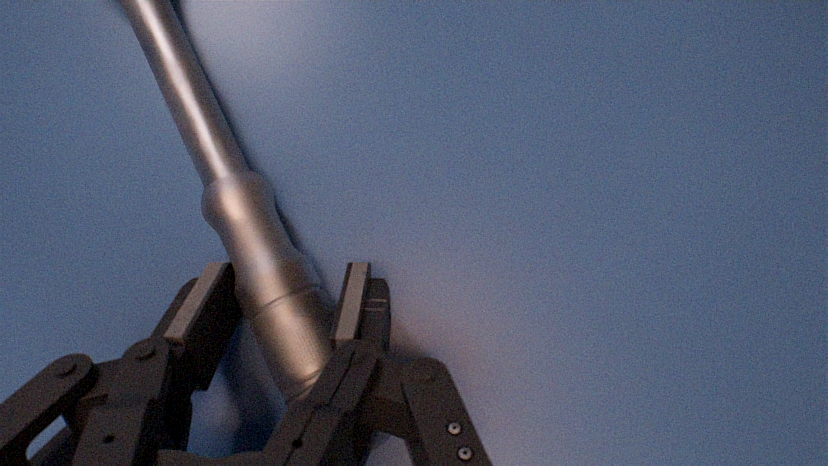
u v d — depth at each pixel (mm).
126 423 112
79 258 191
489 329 189
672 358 189
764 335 191
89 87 204
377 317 154
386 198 198
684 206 200
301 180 198
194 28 210
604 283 193
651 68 211
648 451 182
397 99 206
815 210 201
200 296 157
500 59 210
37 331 185
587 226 197
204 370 153
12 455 116
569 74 209
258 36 210
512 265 194
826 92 210
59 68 205
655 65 211
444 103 206
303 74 207
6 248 191
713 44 213
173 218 195
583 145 204
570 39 212
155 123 202
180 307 160
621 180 201
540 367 187
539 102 207
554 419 184
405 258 194
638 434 183
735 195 201
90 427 112
